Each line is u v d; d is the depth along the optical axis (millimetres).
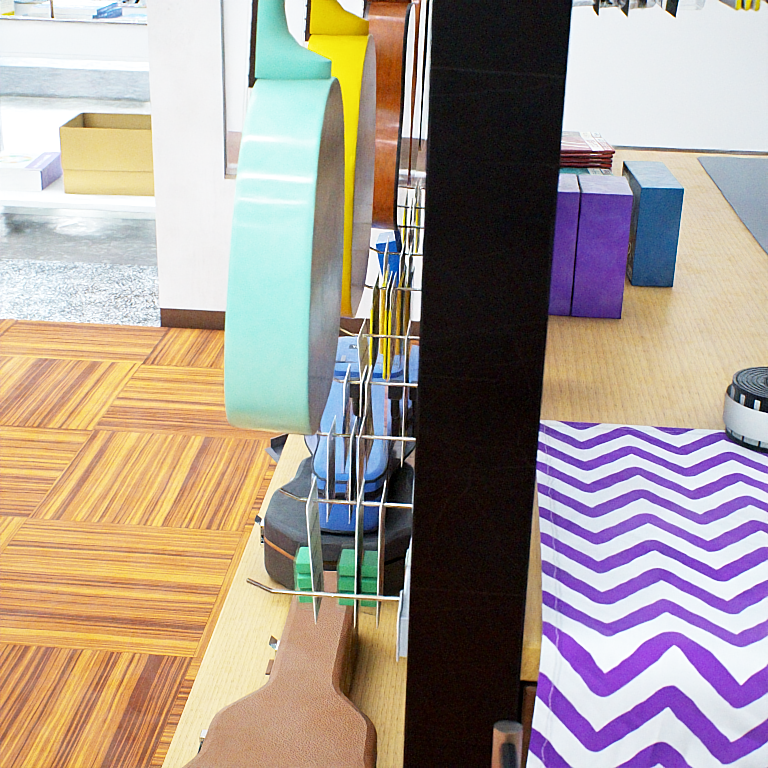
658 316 1407
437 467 744
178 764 1557
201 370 3400
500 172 675
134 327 3707
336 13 1060
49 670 2113
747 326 1383
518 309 703
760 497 995
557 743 814
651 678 791
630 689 795
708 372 1249
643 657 792
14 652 2159
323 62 833
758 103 3381
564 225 1362
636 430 1110
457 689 800
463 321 709
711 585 868
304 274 795
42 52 4287
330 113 837
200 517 2626
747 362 1278
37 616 2264
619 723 804
